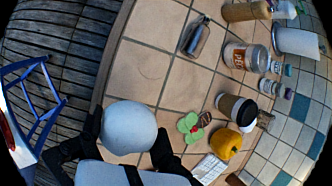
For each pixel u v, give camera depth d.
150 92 0.318
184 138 0.369
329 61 0.201
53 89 0.812
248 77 0.416
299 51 0.340
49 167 0.065
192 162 0.410
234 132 0.355
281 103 0.481
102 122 0.141
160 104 0.331
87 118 0.130
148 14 0.280
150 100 0.321
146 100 0.318
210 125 0.398
